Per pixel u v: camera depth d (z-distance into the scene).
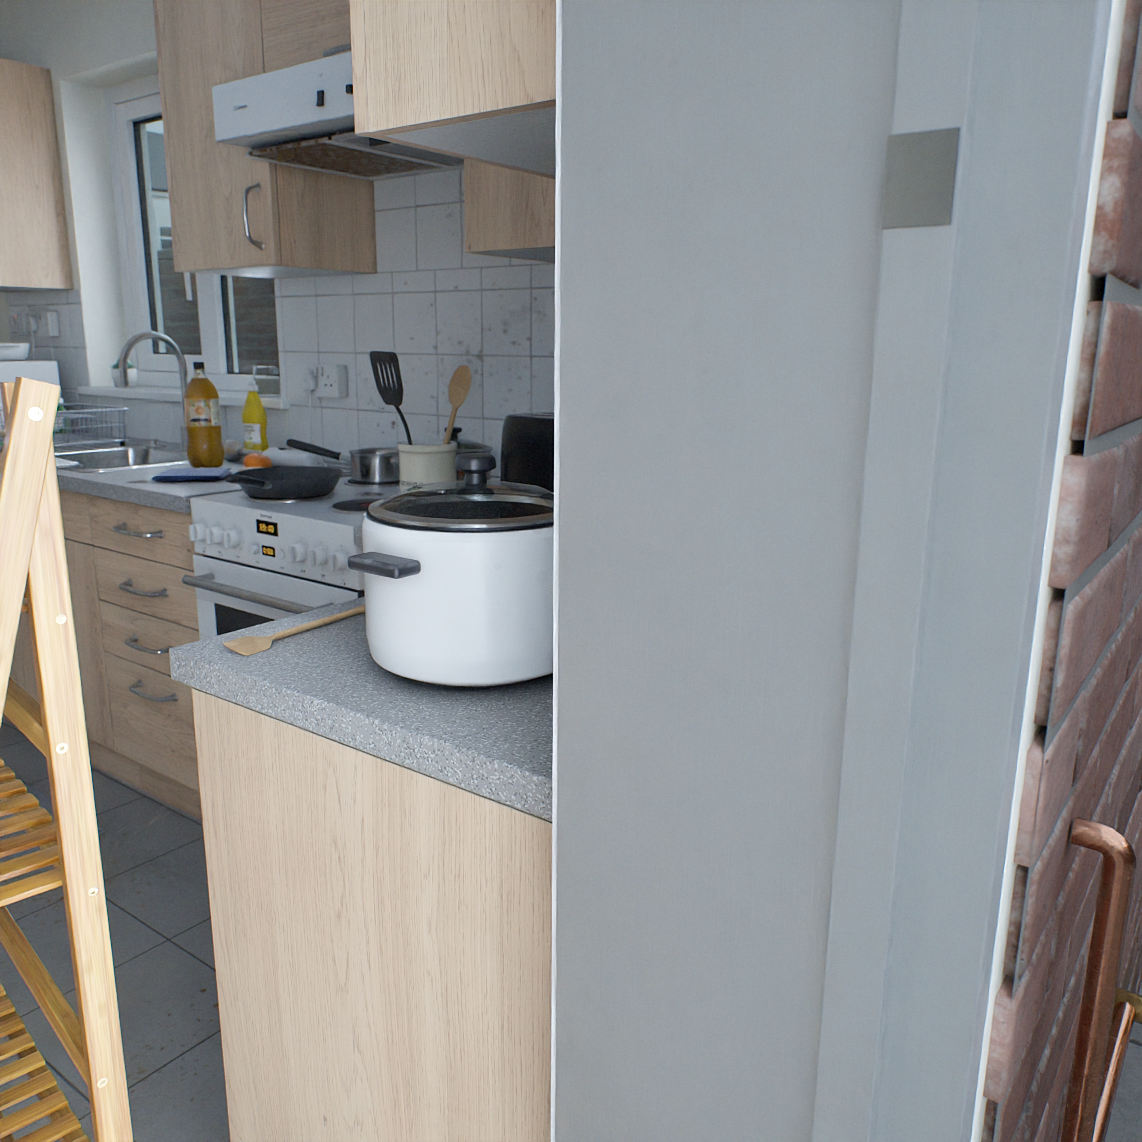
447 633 0.912
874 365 0.450
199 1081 1.656
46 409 0.640
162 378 3.453
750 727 0.539
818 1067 0.539
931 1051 0.509
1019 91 0.405
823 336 0.474
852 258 0.459
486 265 2.274
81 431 3.562
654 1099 0.634
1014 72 0.405
